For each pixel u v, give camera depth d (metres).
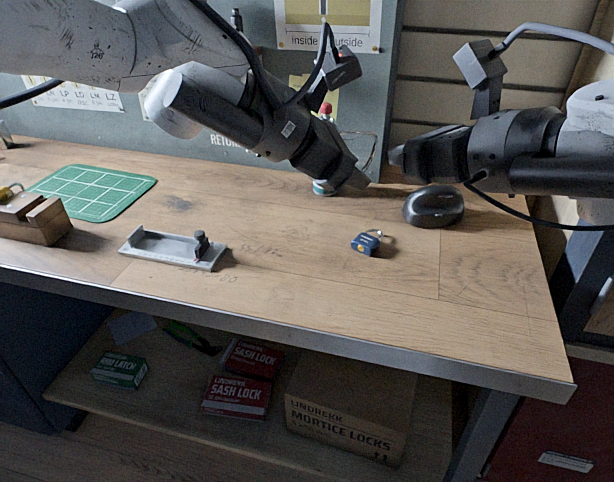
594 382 0.799
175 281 0.640
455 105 0.932
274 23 0.740
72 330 1.224
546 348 0.544
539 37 0.825
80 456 1.257
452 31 0.857
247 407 1.082
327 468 0.997
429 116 0.961
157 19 0.337
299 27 0.733
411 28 0.872
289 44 0.754
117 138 0.983
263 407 1.083
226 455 1.262
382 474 0.987
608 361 0.743
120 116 0.944
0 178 0.886
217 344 1.283
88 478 1.208
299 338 0.584
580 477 0.994
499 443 1.008
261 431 1.068
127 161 0.951
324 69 0.457
